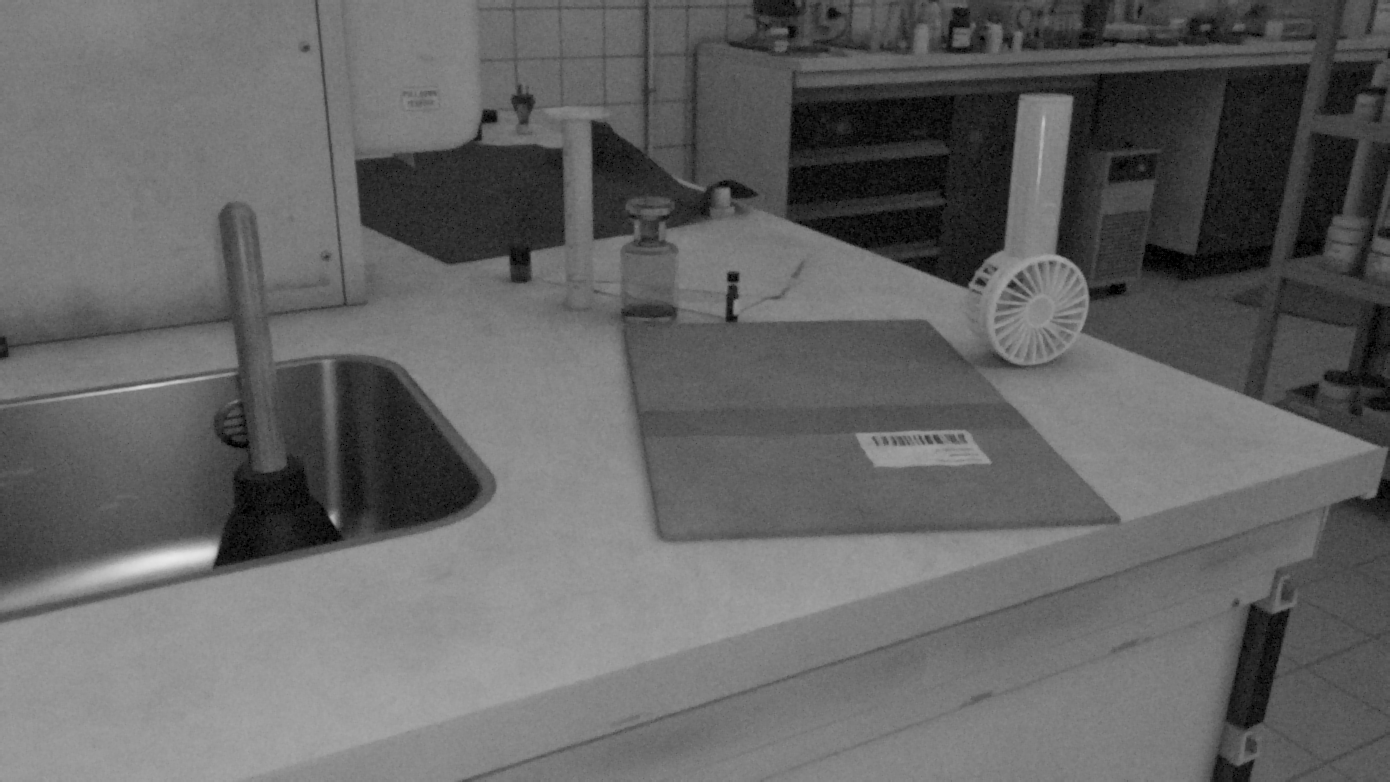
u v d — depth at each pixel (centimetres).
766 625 54.8
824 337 93.9
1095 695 76.7
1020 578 62.3
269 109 93.2
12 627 53.6
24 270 88.7
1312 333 389.8
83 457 82.0
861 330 95.8
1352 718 193.1
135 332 93.8
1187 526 68.1
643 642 53.3
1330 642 214.4
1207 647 81.3
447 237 125.0
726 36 384.7
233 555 78.1
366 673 50.7
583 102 368.4
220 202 93.8
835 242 126.2
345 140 96.8
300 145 95.3
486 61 349.5
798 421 77.0
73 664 51.0
